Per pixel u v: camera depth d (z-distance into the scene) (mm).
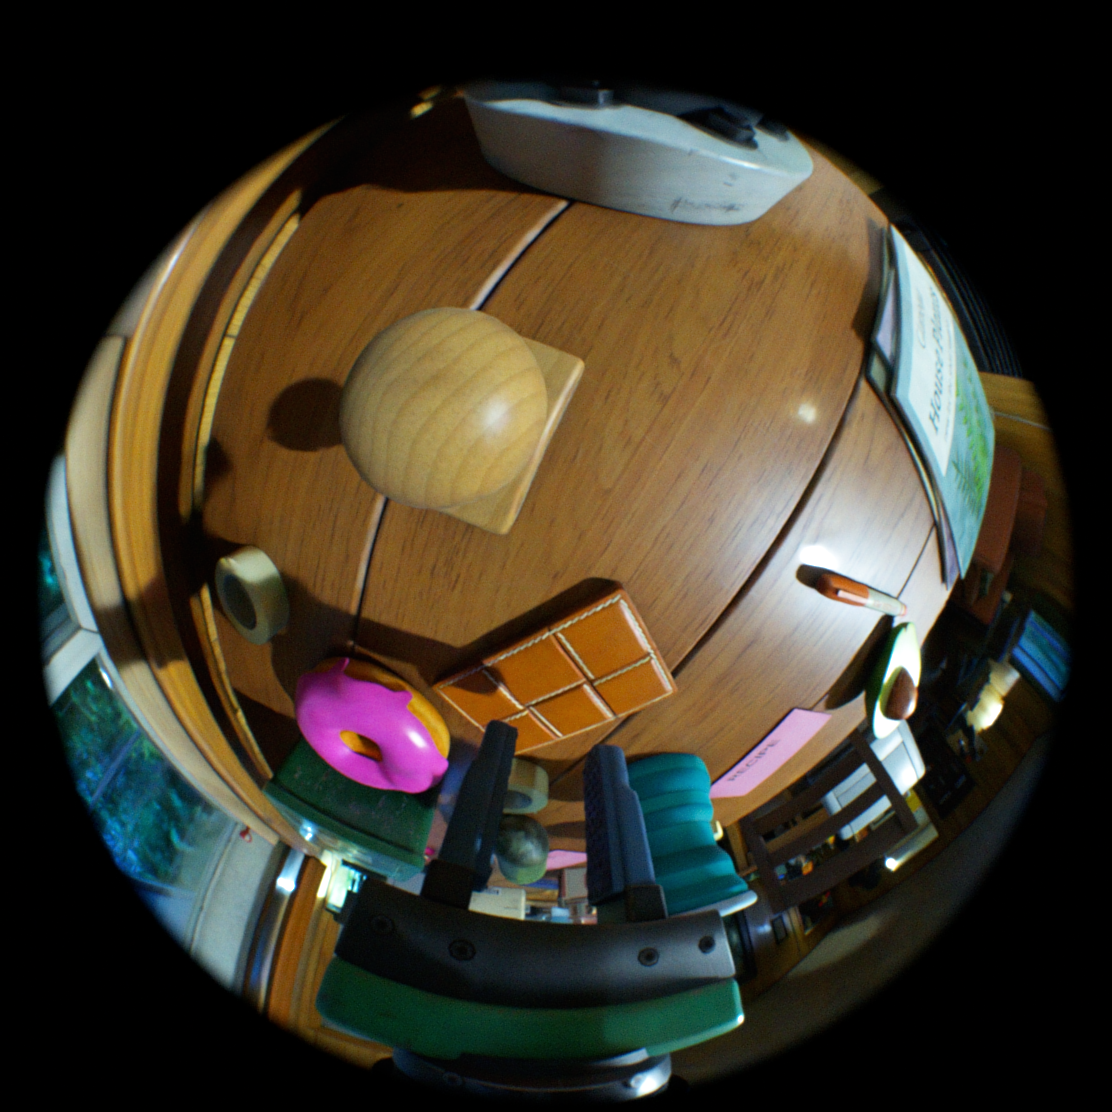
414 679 141
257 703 169
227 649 142
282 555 110
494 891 452
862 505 98
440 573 115
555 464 98
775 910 277
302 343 66
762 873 385
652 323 74
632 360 81
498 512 88
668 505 104
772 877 357
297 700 110
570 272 65
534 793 160
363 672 121
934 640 1196
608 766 88
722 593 120
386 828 142
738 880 88
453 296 68
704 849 112
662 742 166
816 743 194
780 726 167
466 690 132
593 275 65
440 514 105
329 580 116
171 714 62
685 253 56
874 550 108
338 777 153
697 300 67
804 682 150
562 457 97
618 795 75
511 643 123
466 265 61
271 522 102
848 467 91
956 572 102
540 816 218
